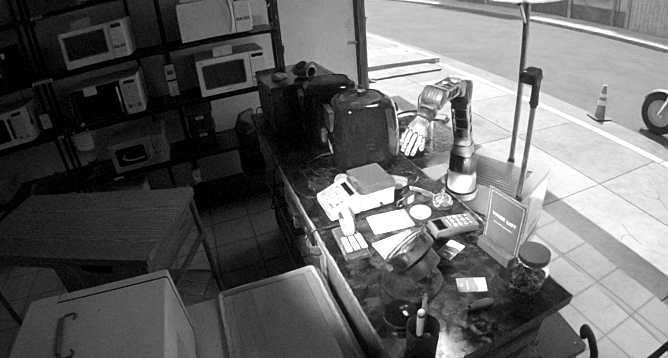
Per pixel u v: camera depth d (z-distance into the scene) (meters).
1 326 2.089
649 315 1.861
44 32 2.481
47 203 1.634
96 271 1.413
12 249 1.309
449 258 1.150
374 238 1.269
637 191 2.982
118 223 1.446
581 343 1.352
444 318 0.951
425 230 1.007
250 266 2.617
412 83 6.169
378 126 1.530
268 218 3.120
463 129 1.824
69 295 0.927
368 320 0.970
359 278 1.111
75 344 0.778
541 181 2.191
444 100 1.330
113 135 2.884
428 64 7.108
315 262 1.911
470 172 1.963
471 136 1.890
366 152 1.567
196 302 1.715
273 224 3.042
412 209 1.373
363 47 3.692
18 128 2.318
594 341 0.980
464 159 1.957
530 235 2.414
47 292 2.405
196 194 3.387
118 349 0.772
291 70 2.238
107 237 1.363
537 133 4.184
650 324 1.807
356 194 1.376
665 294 1.968
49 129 2.631
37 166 2.887
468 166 1.946
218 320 1.171
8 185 2.580
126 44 2.416
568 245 2.504
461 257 1.149
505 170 2.292
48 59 2.581
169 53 2.835
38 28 2.448
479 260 1.128
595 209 2.830
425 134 1.292
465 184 2.008
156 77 3.021
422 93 1.334
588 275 2.227
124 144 2.716
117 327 0.830
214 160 3.565
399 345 0.891
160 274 1.002
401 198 1.466
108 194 1.668
